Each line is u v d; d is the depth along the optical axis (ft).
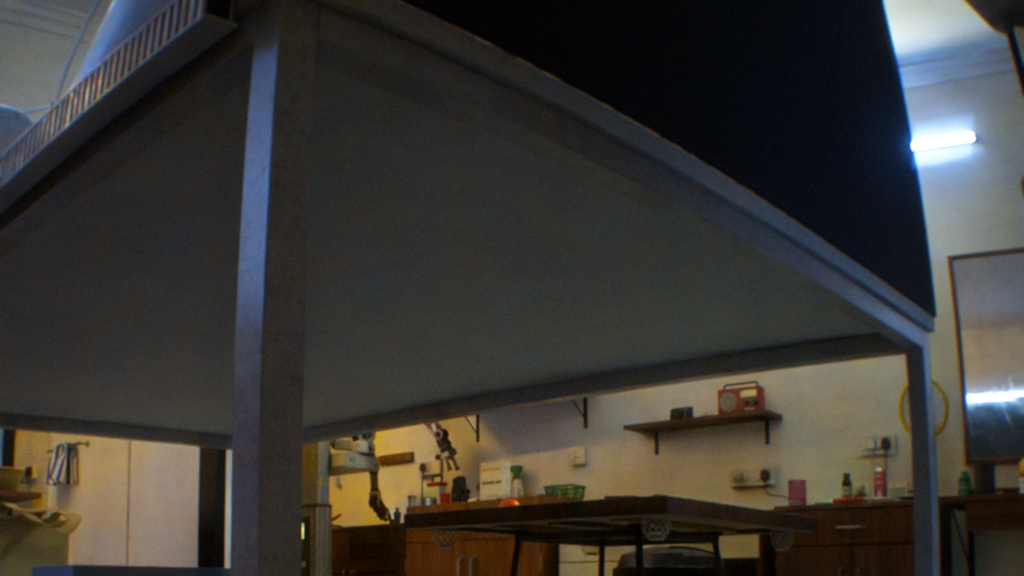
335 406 7.745
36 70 11.551
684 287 4.593
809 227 3.909
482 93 2.598
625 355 6.011
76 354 5.812
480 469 17.247
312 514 17.617
